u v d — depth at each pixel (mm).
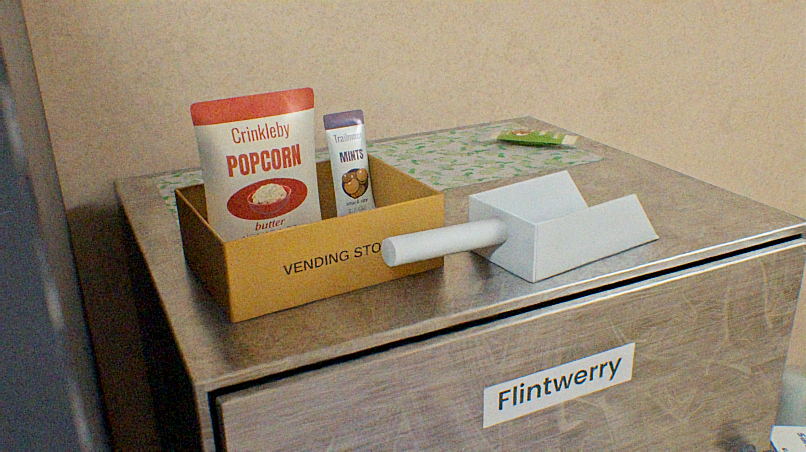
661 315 697
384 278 660
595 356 676
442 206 666
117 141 1001
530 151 1006
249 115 663
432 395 610
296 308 623
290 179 691
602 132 1351
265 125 669
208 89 1029
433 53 1155
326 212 780
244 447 549
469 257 706
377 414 592
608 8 1265
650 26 1316
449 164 963
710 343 742
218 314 617
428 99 1178
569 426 694
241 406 536
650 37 1324
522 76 1238
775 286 755
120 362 1108
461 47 1172
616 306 667
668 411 750
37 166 266
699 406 769
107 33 952
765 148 1550
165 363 715
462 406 628
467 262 696
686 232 746
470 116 1222
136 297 961
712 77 1420
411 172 938
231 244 578
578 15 1245
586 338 664
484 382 630
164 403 842
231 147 658
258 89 1058
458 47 1170
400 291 646
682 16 1339
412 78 1154
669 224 766
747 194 1574
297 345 569
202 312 621
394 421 602
